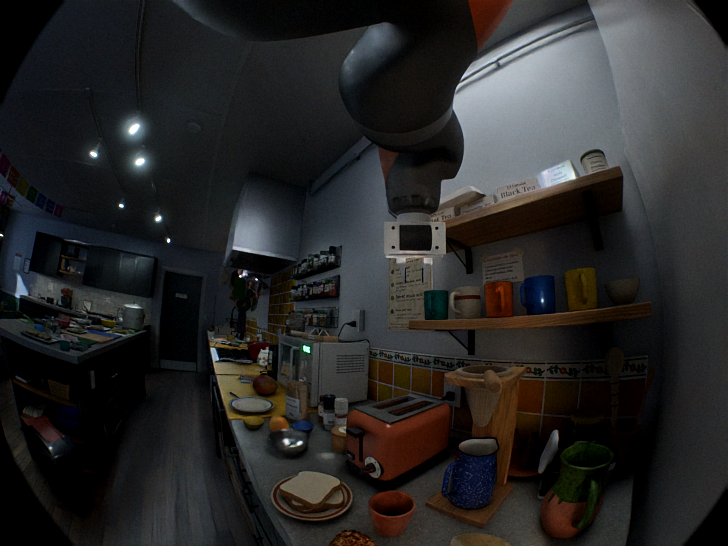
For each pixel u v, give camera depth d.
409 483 0.456
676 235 0.219
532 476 0.394
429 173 0.409
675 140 0.133
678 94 0.077
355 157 1.626
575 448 0.274
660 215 0.287
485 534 0.228
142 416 1.611
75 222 2.402
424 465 0.501
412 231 0.410
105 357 1.075
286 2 0.075
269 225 2.107
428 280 1.017
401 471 0.445
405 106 0.207
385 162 0.429
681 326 0.211
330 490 0.370
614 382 0.349
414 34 0.129
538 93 0.685
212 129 1.424
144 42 0.542
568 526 0.162
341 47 0.947
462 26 0.111
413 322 0.753
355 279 1.447
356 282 1.434
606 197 0.427
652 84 0.124
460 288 0.697
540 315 0.464
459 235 0.763
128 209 2.413
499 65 0.817
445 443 0.559
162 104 1.040
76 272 2.481
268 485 0.394
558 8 0.506
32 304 1.273
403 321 1.090
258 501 0.490
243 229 1.945
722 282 0.081
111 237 3.153
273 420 0.680
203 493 0.950
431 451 0.518
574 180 0.427
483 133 0.887
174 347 3.843
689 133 0.091
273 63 0.996
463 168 0.954
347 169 1.770
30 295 1.277
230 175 2.061
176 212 2.728
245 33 0.099
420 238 0.408
